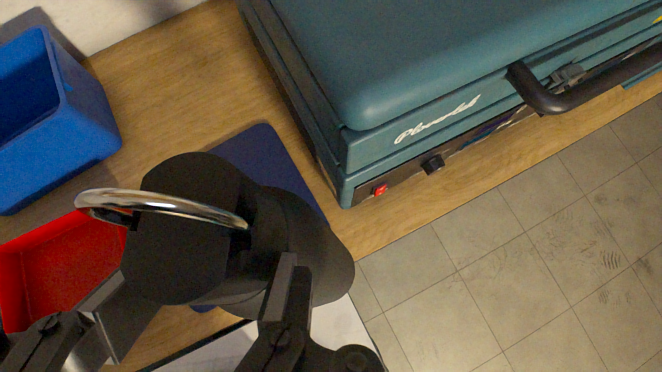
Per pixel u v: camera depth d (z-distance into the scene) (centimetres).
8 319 41.7
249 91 54.7
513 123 45.9
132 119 54.4
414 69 19.4
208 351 43.5
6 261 45.1
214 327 44.4
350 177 29.8
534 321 123.4
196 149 52.1
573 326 121.9
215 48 57.6
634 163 139.3
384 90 19.2
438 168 38.4
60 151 44.3
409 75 19.4
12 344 6.8
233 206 8.7
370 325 126.3
